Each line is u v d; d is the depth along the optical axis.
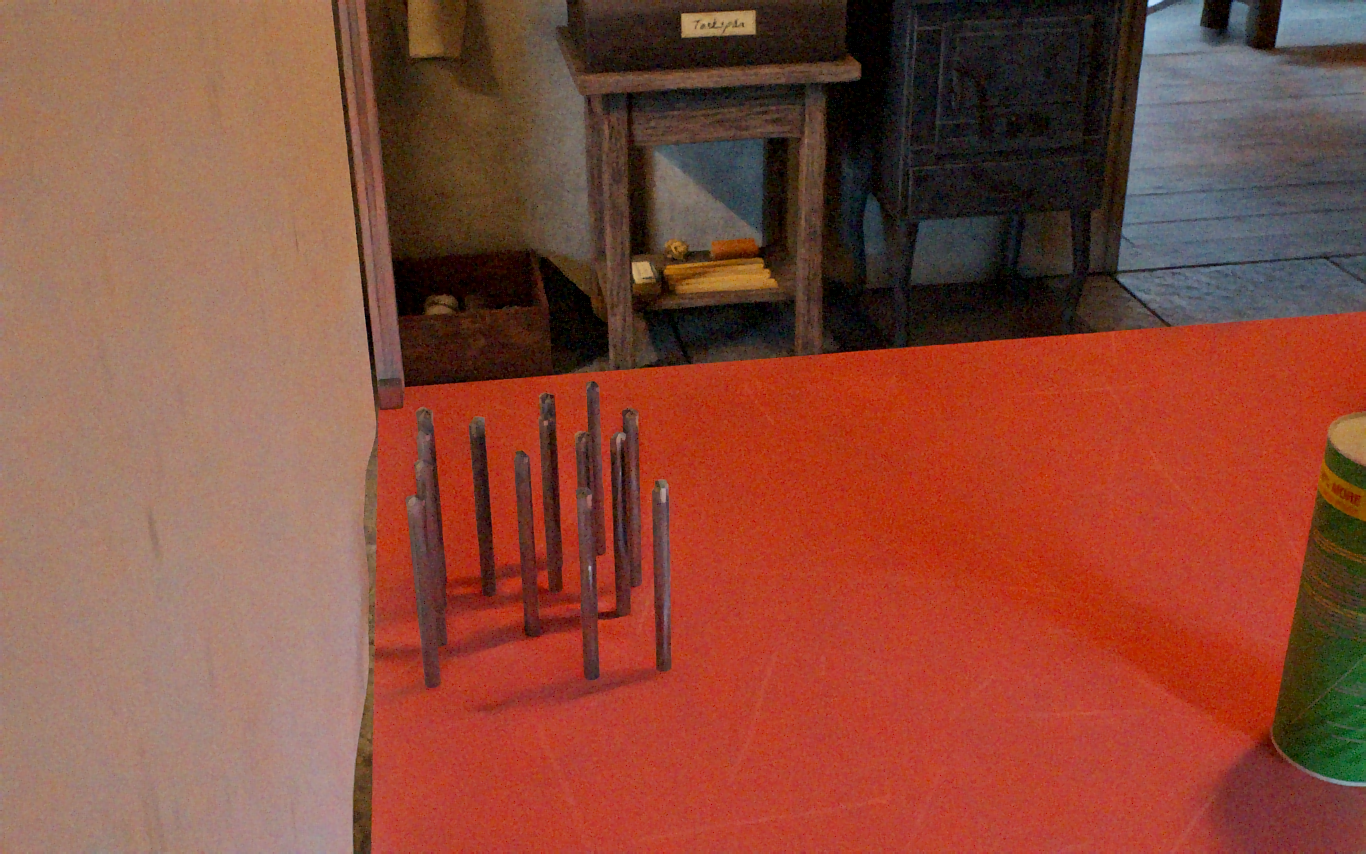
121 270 0.309
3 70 0.242
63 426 0.260
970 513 1.043
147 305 0.328
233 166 0.475
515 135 3.149
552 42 3.081
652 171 3.229
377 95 3.069
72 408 0.268
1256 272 3.494
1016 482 1.081
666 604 0.863
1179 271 3.505
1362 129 4.527
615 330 2.929
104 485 0.287
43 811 0.220
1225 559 0.987
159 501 0.329
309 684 0.559
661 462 1.114
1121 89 3.322
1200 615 0.930
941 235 3.400
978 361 1.267
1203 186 4.058
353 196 3.148
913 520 1.035
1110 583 0.963
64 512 0.256
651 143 2.794
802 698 0.860
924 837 0.757
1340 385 1.219
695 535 1.021
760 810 0.776
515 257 3.223
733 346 3.149
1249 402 1.193
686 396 1.213
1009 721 0.839
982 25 2.746
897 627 0.921
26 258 0.246
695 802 0.782
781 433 1.154
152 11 0.387
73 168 0.280
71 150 0.280
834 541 1.012
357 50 1.101
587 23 2.665
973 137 2.835
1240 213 3.862
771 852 0.749
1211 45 5.516
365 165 1.137
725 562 0.990
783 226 3.232
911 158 2.847
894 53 2.831
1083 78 2.820
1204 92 4.926
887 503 1.057
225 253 0.461
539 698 0.862
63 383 0.263
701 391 1.221
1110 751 0.815
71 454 0.264
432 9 2.897
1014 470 1.097
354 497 0.903
